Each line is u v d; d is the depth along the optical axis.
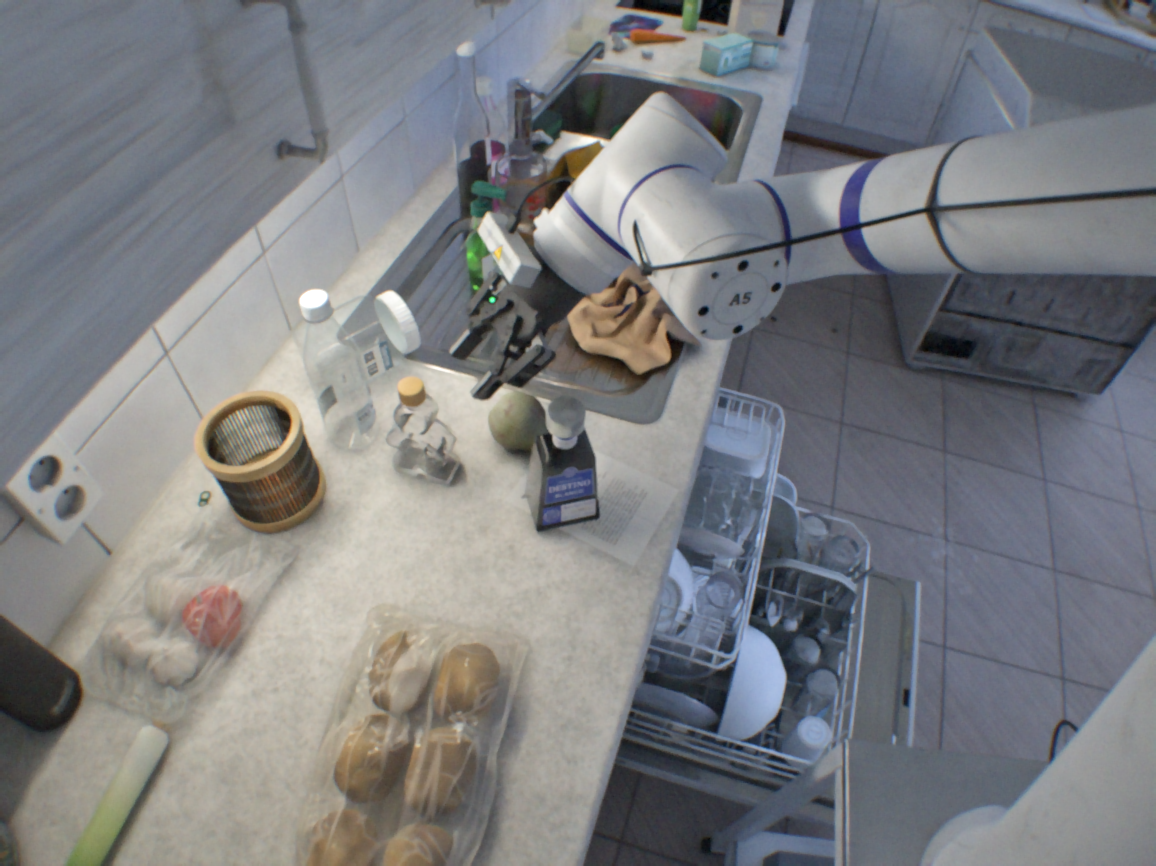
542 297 0.710
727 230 0.542
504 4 0.590
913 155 0.495
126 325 0.335
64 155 0.270
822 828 1.417
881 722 1.329
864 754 0.755
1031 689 1.615
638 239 0.600
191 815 0.610
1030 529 1.921
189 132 0.342
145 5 0.282
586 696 0.707
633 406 0.956
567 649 0.739
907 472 2.039
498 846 0.613
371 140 1.083
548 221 0.694
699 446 0.922
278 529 0.809
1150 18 2.552
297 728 0.672
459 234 1.211
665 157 0.623
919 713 1.580
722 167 0.657
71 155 0.274
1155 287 1.865
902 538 1.892
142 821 0.602
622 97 1.683
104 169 0.294
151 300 0.347
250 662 0.712
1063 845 0.275
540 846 0.614
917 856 0.684
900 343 2.402
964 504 1.972
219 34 0.333
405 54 0.514
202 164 0.353
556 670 0.724
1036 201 0.354
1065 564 1.848
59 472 0.638
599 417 0.945
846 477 2.020
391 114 1.116
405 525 0.828
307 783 0.639
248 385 0.957
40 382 0.292
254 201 0.404
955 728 1.556
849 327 2.445
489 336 1.046
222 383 0.904
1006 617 1.742
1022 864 0.307
